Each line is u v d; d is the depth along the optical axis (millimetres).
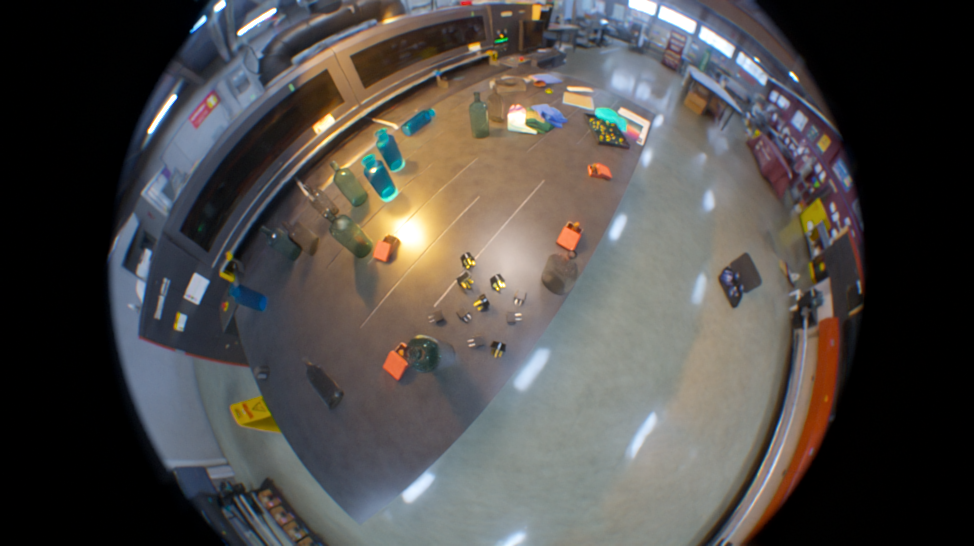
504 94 1189
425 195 851
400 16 864
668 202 1883
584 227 750
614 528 738
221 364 1386
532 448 1176
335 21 585
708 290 1473
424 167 921
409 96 1291
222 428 982
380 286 710
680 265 1599
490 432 1244
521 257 719
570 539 761
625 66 3990
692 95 2728
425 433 521
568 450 1143
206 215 779
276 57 482
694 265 1585
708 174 2091
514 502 996
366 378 590
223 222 1027
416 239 771
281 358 612
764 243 1584
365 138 1096
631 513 782
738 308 1345
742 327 1259
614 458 1062
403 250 758
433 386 578
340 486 418
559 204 794
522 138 966
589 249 715
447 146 972
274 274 768
